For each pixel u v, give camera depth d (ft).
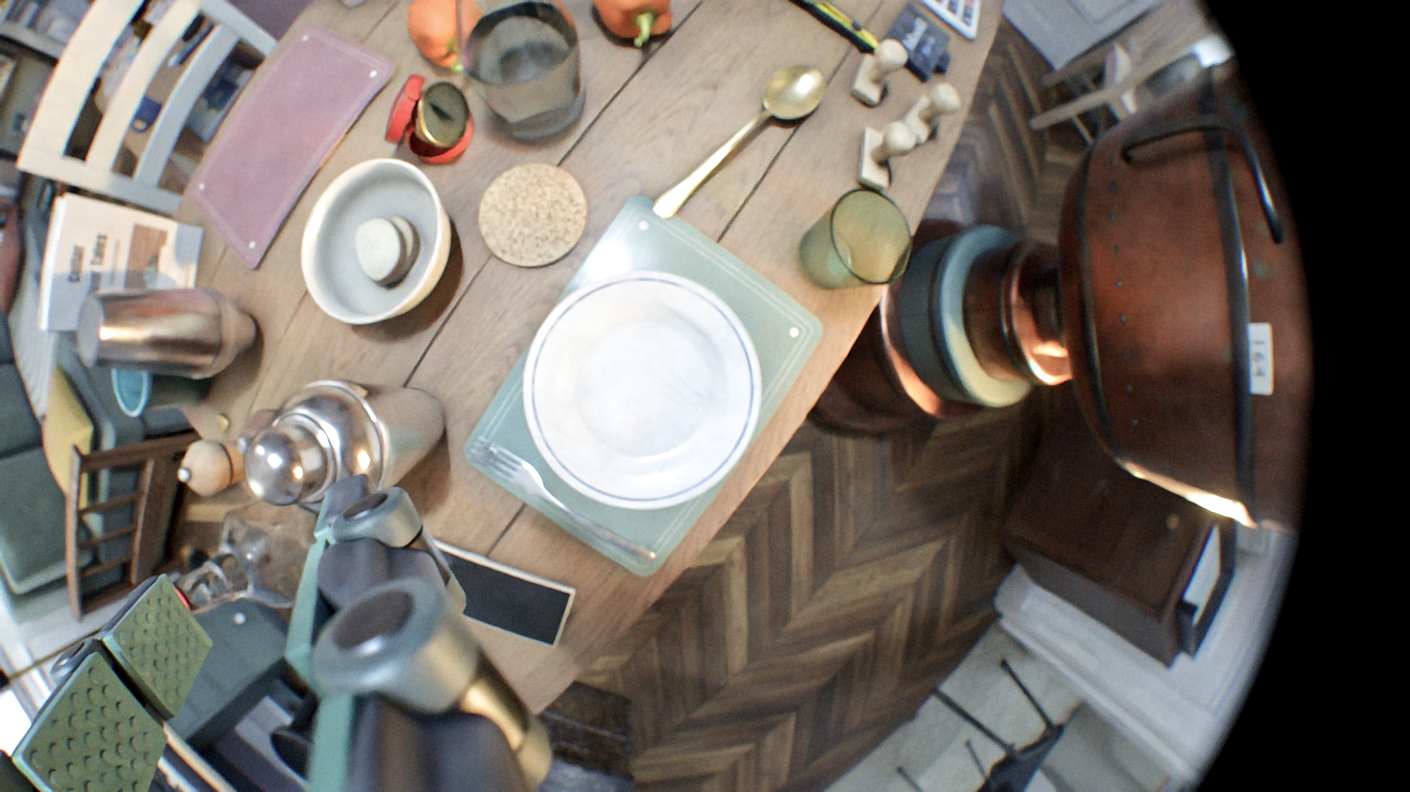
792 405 1.206
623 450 1.228
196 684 2.688
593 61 1.192
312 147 1.289
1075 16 1.786
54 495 2.740
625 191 1.215
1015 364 1.325
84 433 2.537
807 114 1.135
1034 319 1.214
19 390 2.940
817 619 3.655
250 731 3.475
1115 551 1.528
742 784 3.866
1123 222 0.507
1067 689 3.223
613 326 1.205
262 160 1.315
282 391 1.374
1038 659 3.263
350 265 1.250
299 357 1.357
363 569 0.169
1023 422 3.268
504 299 1.271
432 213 1.206
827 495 3.580
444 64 1.173
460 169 1.258
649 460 1.217
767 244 1.183
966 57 1.014
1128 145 0.408
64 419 2.480
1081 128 2.263
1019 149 3.021
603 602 1.303
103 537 2.826
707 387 1.193
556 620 1.288
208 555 4.401
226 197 1.342
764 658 3.735
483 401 1.298
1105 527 1.722
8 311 2.958
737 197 1.182
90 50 0.879
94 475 2.888
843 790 3.741
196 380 1.324
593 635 1.315
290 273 1.343
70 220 0.744
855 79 1.067
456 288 1.283
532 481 1.261
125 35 3.305
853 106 1.111
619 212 1.204
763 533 3.662
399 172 1.105
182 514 4.414
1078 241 0.711
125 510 3.208
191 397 1.327
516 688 1.360
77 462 2.218
